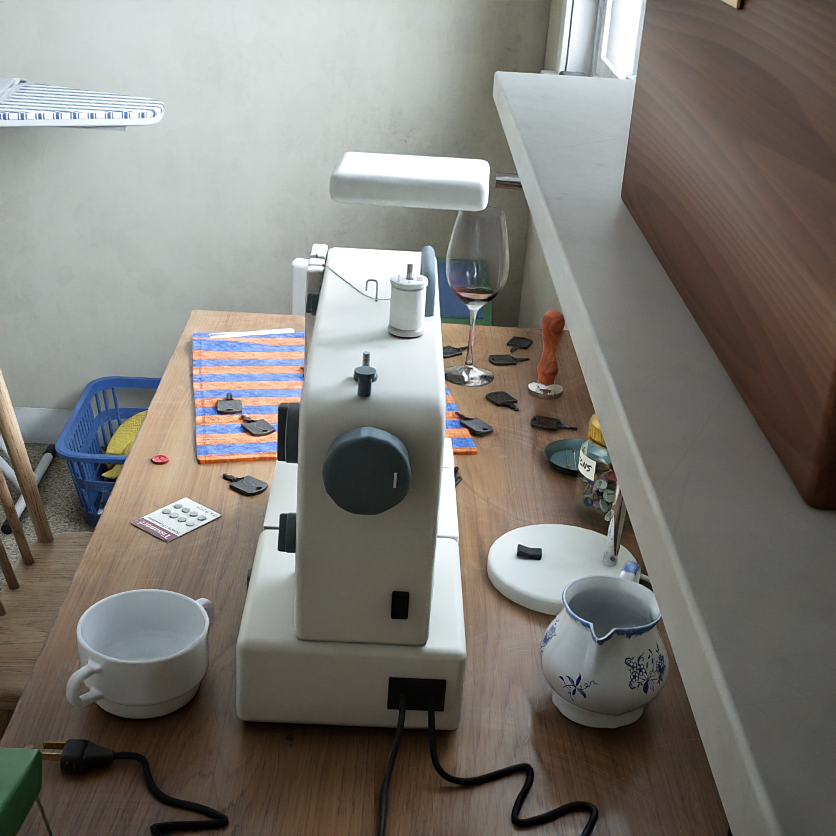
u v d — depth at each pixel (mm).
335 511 932
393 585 960
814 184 328
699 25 457
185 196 2814
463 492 1399
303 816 928
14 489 2846
